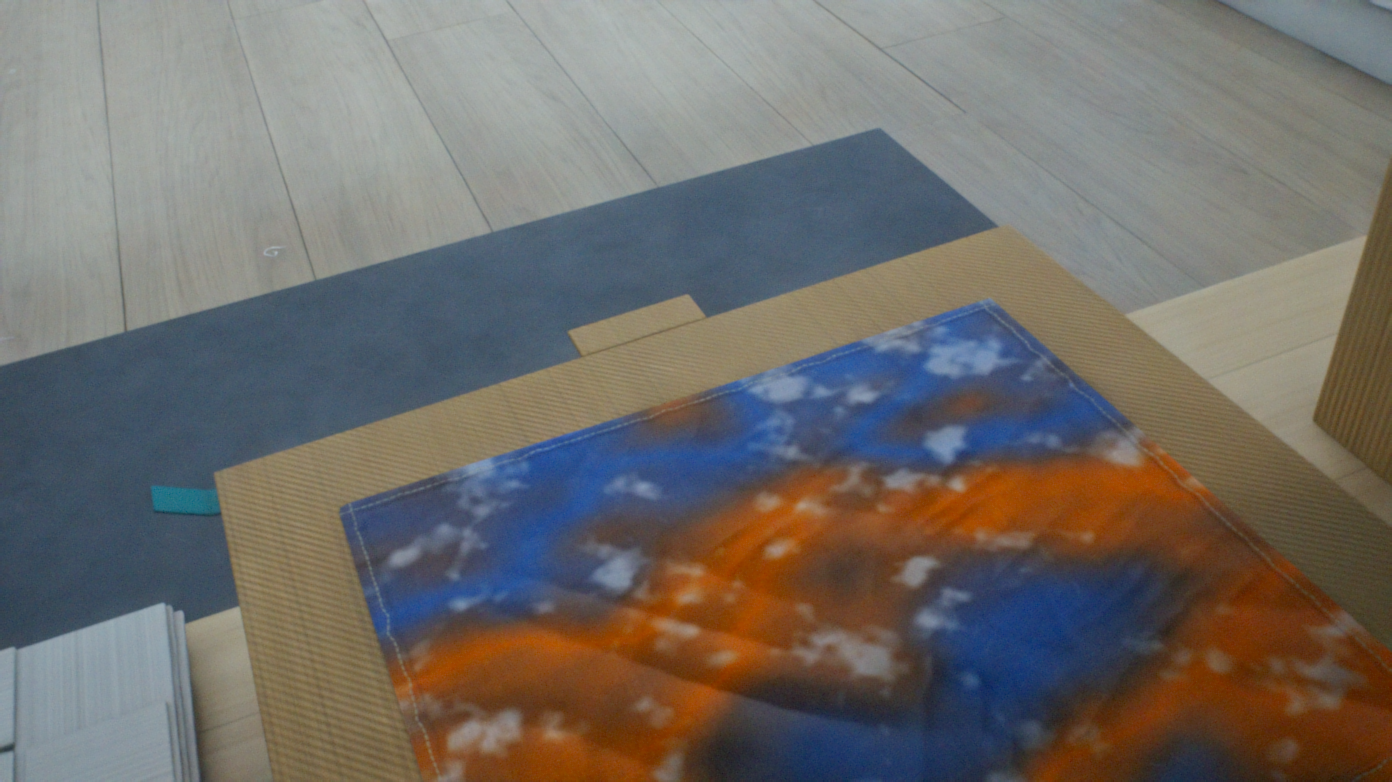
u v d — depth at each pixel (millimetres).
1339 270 750
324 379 1107
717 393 528
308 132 1499
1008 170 1304
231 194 1395
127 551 957
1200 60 1464
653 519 473
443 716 410
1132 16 1572
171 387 1115
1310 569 431
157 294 1247
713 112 1457
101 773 502
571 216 1290
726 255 1211
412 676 424
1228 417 493
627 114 1470
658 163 1373
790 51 1572
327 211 1348
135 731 517
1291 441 640
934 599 432
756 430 508
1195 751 378
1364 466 622
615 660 423
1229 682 397
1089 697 396
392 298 1198
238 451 1039
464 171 1394
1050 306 559
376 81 1597
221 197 1391
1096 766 377
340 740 407
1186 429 490
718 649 423
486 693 416
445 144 1448
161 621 567
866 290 579
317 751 404
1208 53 1477
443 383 1089
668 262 1209
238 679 573
